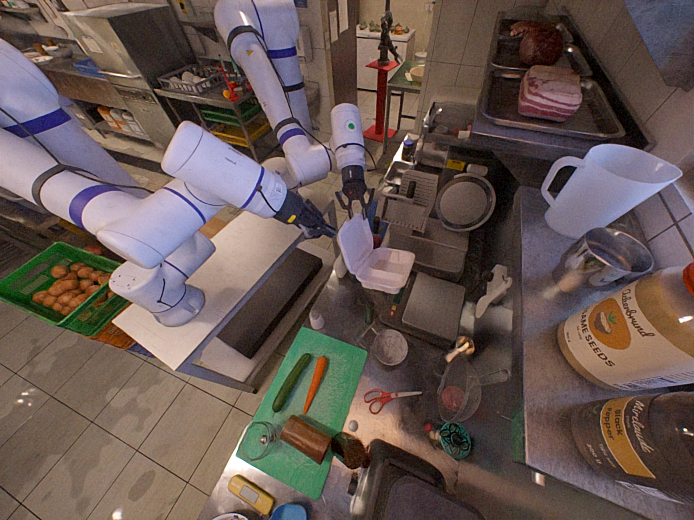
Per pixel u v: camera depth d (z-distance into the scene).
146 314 1.049
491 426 0.621
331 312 1.038
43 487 1.333
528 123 0.465
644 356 0.213
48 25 3.187
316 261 1.861
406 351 0.882
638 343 0.214
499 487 0.513
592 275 0.297
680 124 0.370
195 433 1.477
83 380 1.653
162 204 0.439
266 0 0.824
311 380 0.866
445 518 0.346
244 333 1.525
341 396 0.836
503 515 0.475
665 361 0.203
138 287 0.813
